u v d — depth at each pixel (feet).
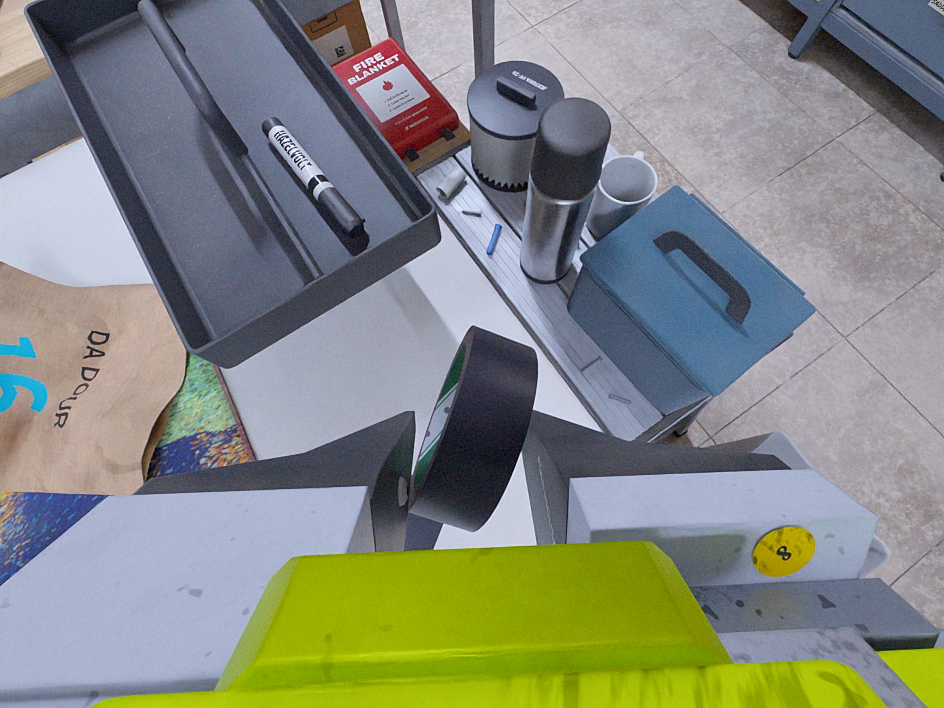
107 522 0.192
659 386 1.767
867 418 3.492
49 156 1.580
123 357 1.318
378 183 1.135
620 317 1.680
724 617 0.179
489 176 2.264
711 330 1.540
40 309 1.275
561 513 0.236
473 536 1.149
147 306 1.335
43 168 1.564
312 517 0.192
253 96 1.239
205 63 1.283
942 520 3.254
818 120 4.361
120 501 0.205
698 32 4.764
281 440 1.243
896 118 4.332
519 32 4.865
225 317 1.038
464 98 4.616
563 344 2.058
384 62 3.242
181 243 1.104
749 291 1.578
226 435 1.243
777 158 4.248
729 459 0.243
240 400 1.283
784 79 4.529
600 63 4.687
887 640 0.172
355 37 3.706
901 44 3.843
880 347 3.658
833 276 3.862
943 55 3.660
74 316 1.300
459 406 0.325
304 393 1.281
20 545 1.176
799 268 3.897
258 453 1.235
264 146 1.184
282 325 0.977
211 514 0.195
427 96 3.130
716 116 4.423
